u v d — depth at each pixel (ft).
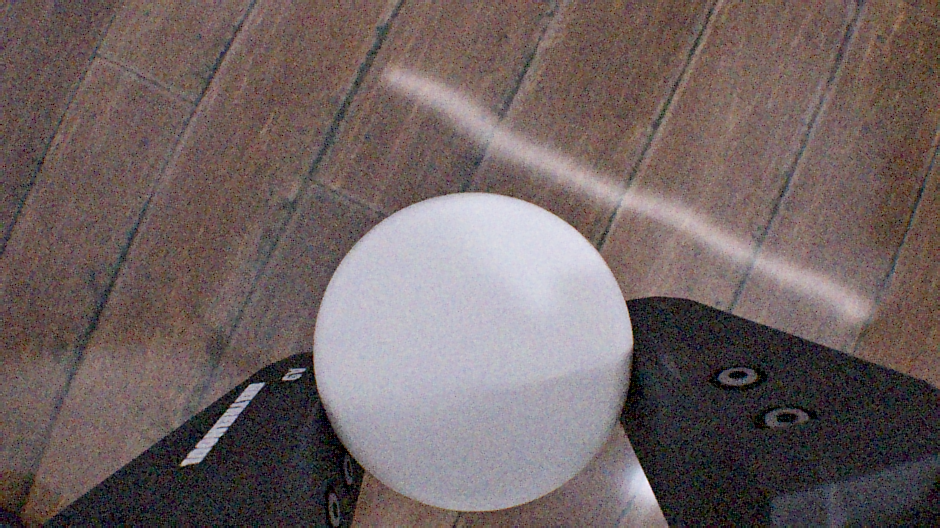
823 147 0.947
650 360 0.370
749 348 0.362
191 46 0.984
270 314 0.966
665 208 0.952
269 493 0.299
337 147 0.971
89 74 0.989
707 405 0.311
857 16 0.951
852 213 0.942
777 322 0.941
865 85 0.947
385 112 0.970
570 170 0.958
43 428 0.974
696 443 0.282
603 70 0.961
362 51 0.974
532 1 0.968
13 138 0.991
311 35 0.978
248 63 0.980
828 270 0.941
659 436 0.356
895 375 0.301
